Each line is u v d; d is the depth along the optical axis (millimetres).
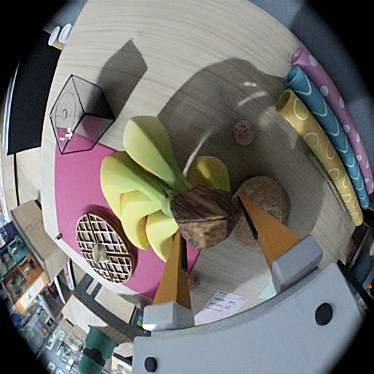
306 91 128
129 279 303
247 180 198
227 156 207
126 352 468
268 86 166
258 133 191
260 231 63
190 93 183
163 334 51
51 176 241
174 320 51
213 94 181
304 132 153
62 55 148
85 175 233
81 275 1727
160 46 159
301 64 120
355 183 156
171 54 164
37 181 1291
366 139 134
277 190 169
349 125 121
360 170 143
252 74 163
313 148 162
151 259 275
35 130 415
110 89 183
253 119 186
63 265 1340
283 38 128
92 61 163
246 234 188
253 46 146
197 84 178
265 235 60
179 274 75
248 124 163
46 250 1023
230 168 212
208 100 184
